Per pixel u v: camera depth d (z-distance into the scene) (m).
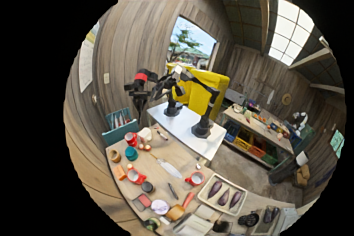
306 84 1.365
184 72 0.393
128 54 0.551
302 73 1.361
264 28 0.698
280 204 0.202
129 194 0.184
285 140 1.148
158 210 0.151
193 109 1.928
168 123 0.799
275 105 2.396
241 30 1.635
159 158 0.486
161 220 0.129
